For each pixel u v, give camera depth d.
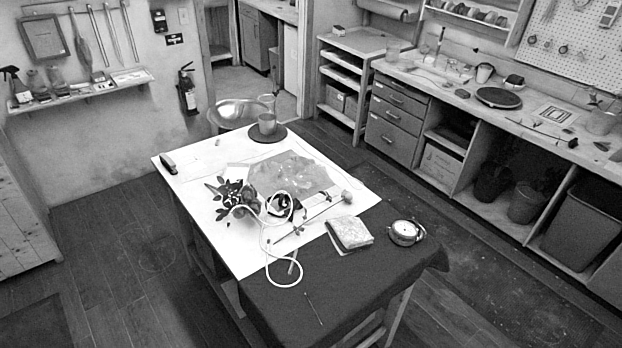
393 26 3.455
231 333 2.040
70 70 2.338
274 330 1.147
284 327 1.154
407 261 1.381
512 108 2.381
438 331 2.101
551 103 2.459
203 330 2.047
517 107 2.396
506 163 2.708
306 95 3.759
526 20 2.500
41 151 2.486
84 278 2.274
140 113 2.785
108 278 2.283
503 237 2.670
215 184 1.686
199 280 2.303
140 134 2.876
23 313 2.066
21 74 2.185
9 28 2.034
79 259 2.385
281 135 2.016
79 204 2.784
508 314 2.198
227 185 1.473
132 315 2.097
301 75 3.638
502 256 2.555
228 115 2.907
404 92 2.835
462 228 2.755
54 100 2.229
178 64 2.765
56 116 2.430
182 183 1.682
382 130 3.189
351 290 1.272
